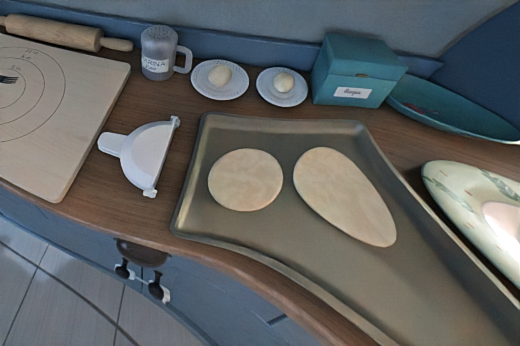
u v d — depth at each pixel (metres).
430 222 0.258
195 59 0.620
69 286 0.684
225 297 0.330
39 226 0.579
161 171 0.372
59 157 0.374
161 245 0.253
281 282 0.221
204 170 0.366
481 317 0.226
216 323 0.454
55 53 0.615
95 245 0.471
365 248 0.244
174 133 0.441
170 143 0.422
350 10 0.476
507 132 0.352
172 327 0.625
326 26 0.513
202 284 0.344
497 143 0.358
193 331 0.546
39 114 0.453
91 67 0.574
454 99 0.399
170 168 0.377
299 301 0.214
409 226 0.262
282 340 0.305
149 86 0.548
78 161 0.370
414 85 0.435
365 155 0.325
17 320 0.645
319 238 0.246
